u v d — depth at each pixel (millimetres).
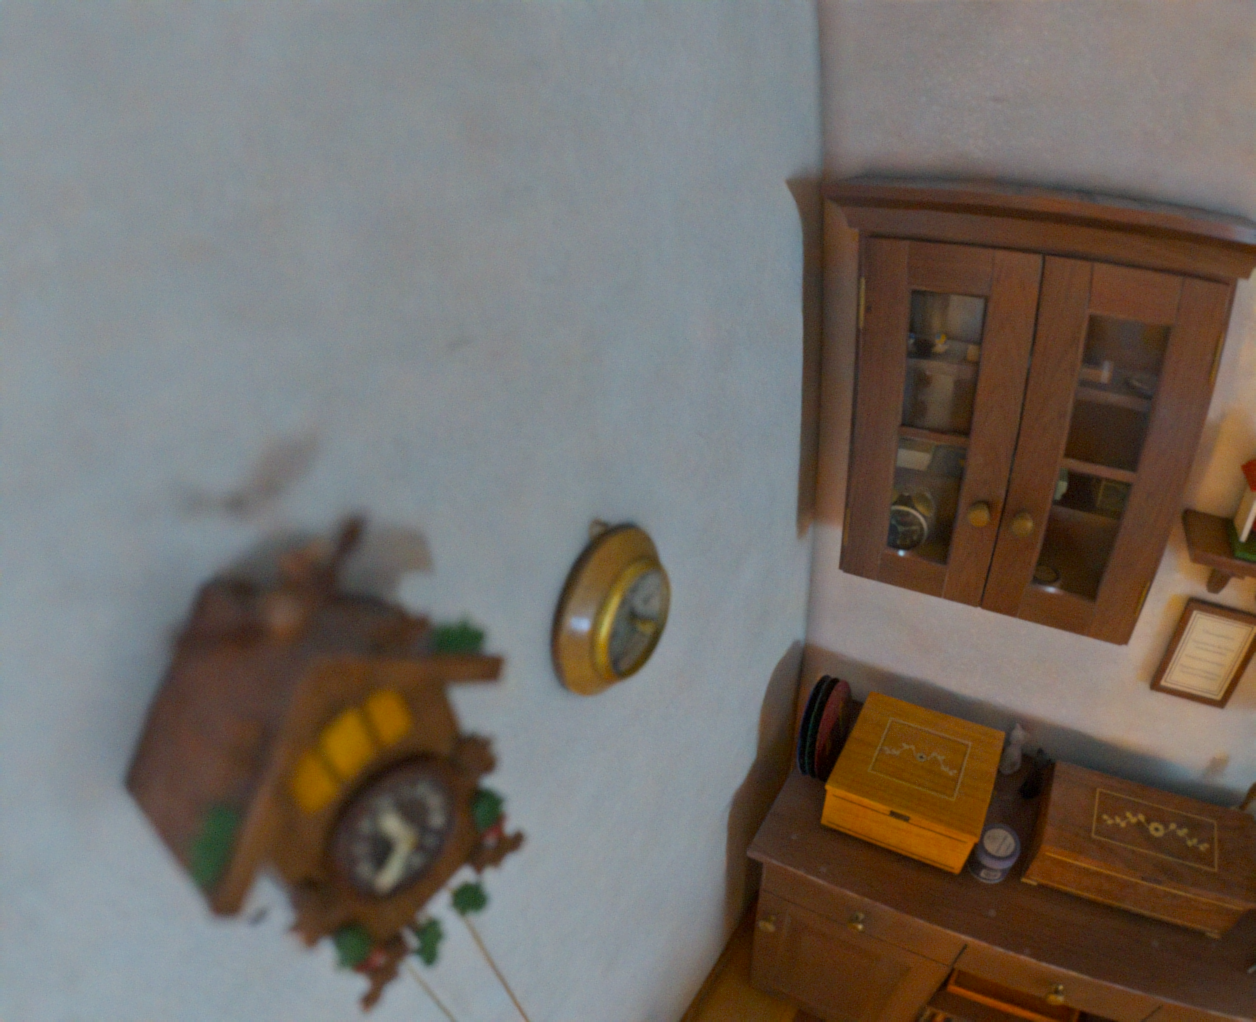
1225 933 769
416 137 367
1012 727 1201
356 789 305
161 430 287
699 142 633
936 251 766
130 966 299
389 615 385
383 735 312
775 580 1134
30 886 248
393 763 324
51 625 254
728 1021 1474
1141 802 922
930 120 816
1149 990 740
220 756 232
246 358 317
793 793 1222
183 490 303
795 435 1059
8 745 239
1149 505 738
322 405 363
